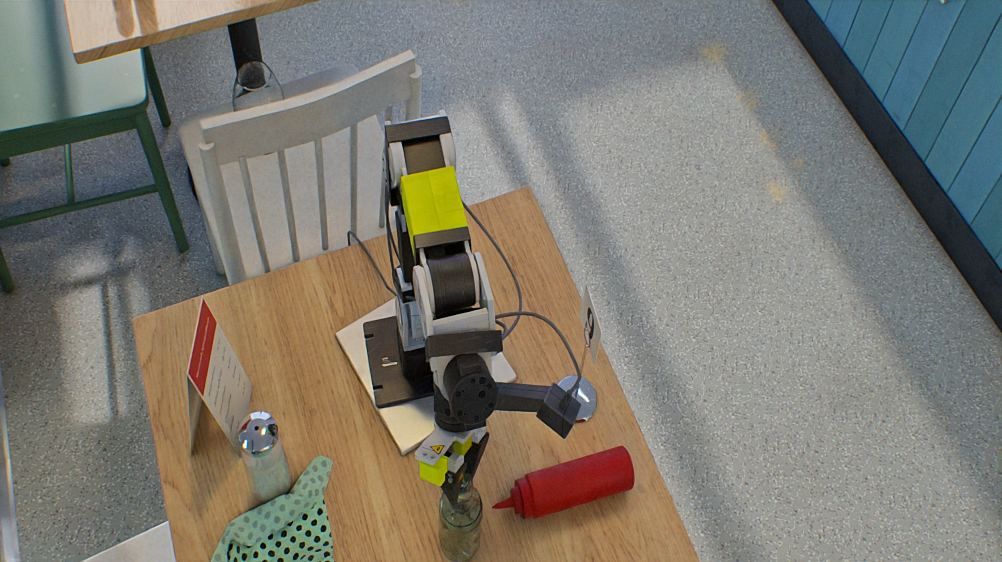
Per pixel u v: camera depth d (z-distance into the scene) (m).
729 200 2.650
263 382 1.452
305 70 2.826
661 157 2.718
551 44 2.927
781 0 3.022
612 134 2.753
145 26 1.822
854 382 2.375
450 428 1.154
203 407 1.427
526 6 3.008
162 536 1.624
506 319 1.528
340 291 1.541
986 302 2.492
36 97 2.107
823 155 2.749
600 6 3.023
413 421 1.419
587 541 1.349
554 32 2.955
